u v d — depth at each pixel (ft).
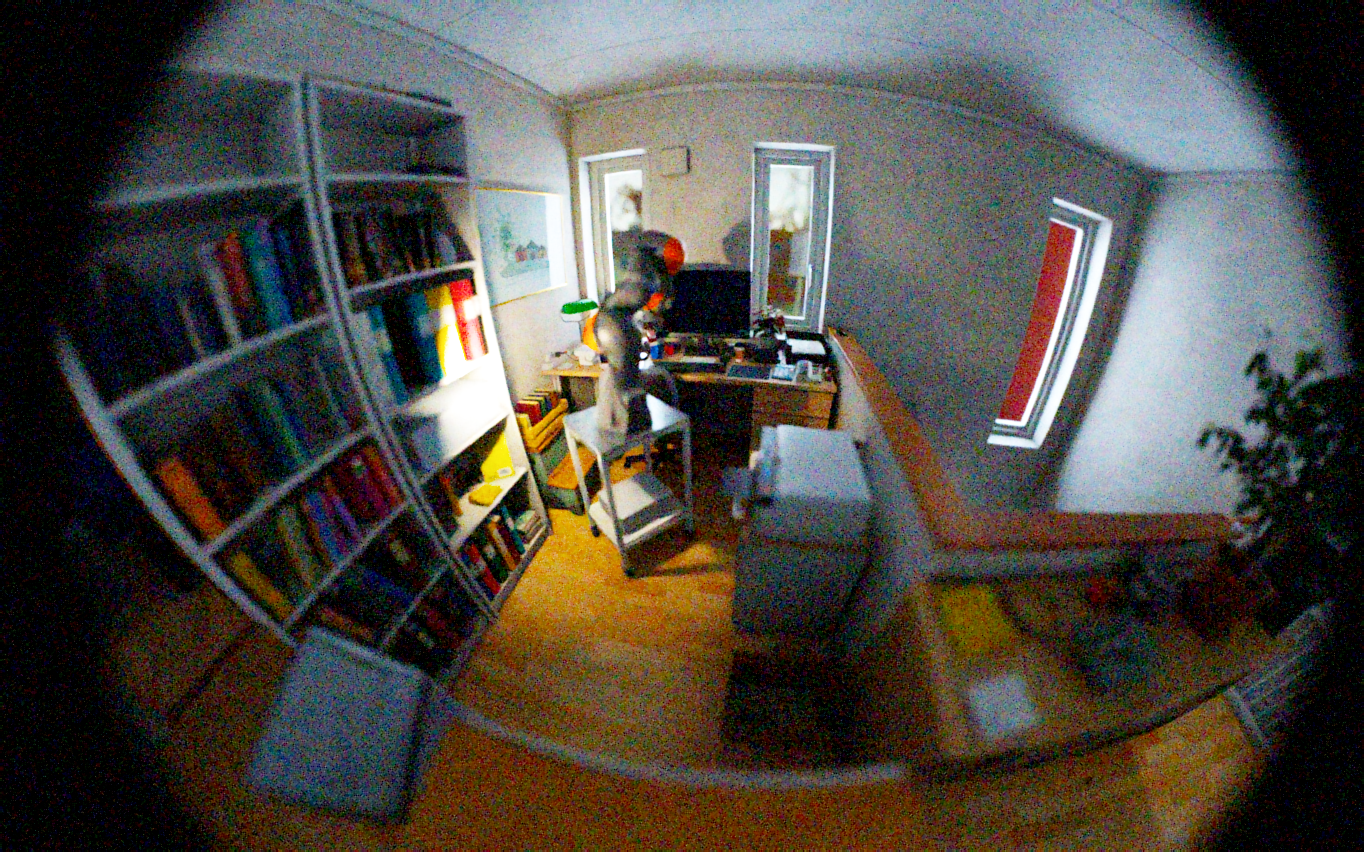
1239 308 1.898
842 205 5.812
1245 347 1.890
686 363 6.463
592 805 1.063
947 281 6.061
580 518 6.348
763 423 6.226
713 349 7.227
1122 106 1.901
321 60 1.193
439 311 3.119
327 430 2.341
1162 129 1.746
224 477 1.141
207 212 0.846
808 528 3.238
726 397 8.535
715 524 6.268
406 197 2.776
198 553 0.893
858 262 6.342
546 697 3.436
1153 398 4.032
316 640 1.317
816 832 0.947
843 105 4.716
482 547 4.149
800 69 4.144
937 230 5.585
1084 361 5.889
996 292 5.856
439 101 2.130
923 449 2.985
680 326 6.726
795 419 6.067
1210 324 2.533
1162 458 3.762
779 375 5.900
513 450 4.986
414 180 2.313
